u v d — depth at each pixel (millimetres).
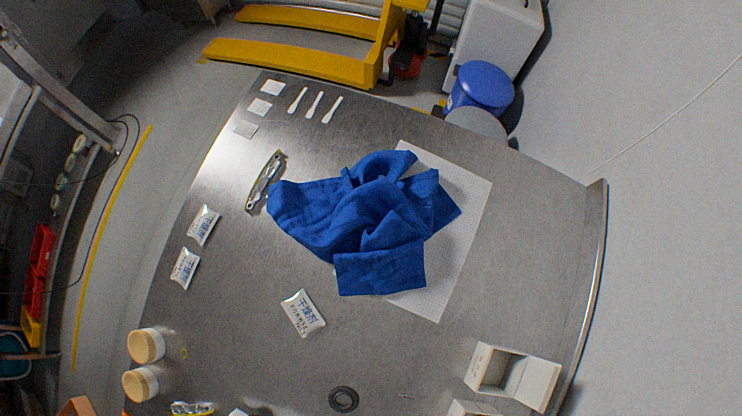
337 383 342
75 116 1452
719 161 117
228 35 1539
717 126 115
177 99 1393
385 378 343
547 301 366
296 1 1476
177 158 1276
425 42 1148
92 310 1035
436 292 376
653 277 215
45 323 810
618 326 250
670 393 108
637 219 278
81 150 1105
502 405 323
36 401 682
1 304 925
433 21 1027
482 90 915
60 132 1422
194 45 1536
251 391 335
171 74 1464
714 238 120
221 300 373
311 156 434
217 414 321
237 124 455
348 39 1477
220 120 1330
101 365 945
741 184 78
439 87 1368
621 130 351
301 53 1342
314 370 347
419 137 442
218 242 397
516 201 411
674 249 188
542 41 855
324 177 424
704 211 143
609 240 337
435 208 407
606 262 329
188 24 1630
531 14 734
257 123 454
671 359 132
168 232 1166
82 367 920
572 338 318
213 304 371
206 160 437
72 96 867
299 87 474
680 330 137
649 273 225
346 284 372
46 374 838
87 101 1486
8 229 1160
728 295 78
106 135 1246
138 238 1157
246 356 351
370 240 347
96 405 854
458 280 380
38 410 624
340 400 334
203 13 1373
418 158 431
